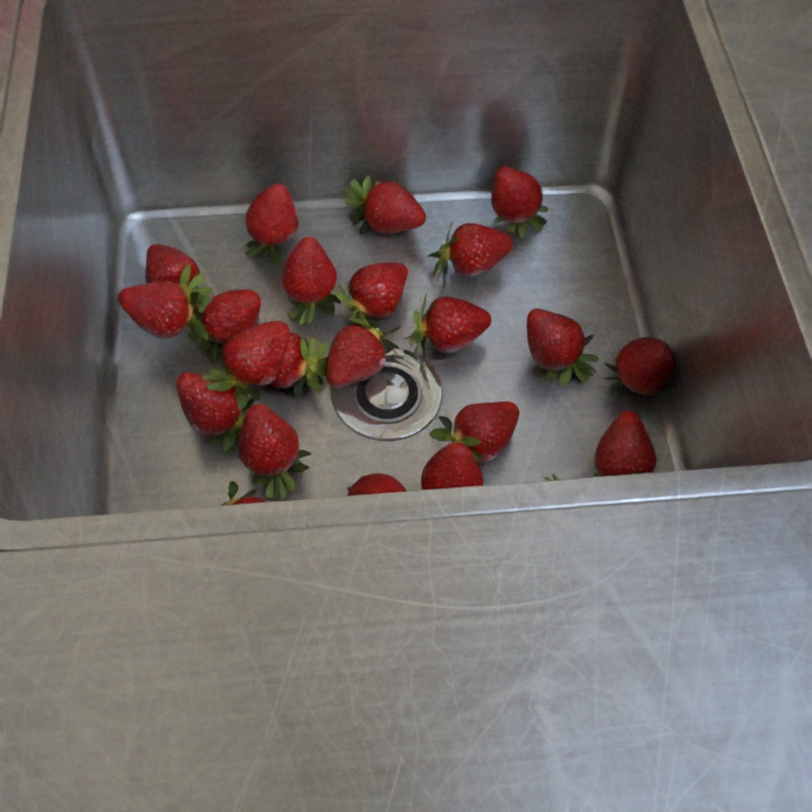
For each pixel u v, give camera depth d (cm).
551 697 35.8
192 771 34.3
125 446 61.1
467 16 59.8
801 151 49.7
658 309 63.8
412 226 68.2
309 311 65.5
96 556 38.3
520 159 69.8
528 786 34.2
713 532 39.2
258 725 35.2
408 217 67.5
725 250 52.3
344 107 64.6
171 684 35.8
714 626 37.2
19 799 33.8
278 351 58.8
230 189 69.7
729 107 51.4
